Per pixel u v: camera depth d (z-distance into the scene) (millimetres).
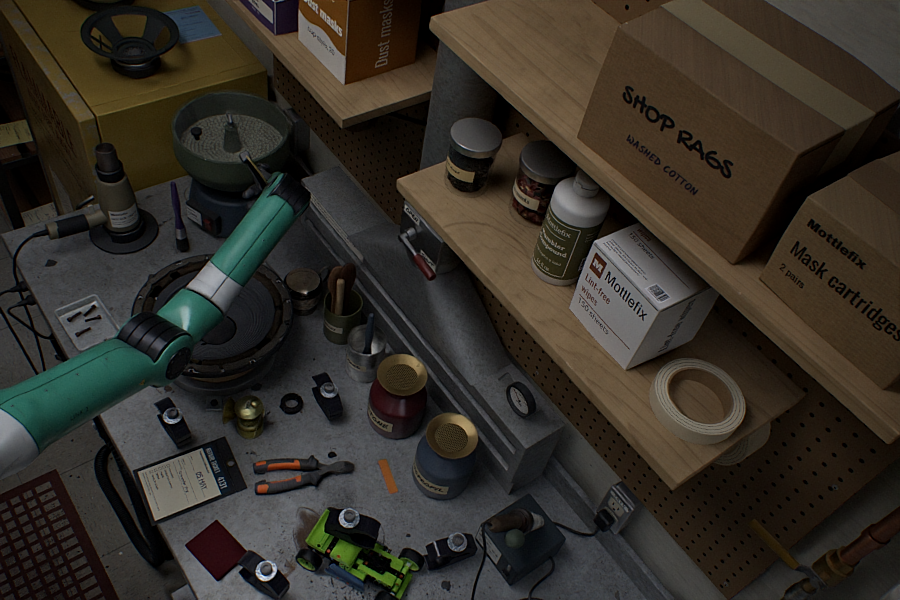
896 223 702
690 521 1351
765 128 716
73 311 1768
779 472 1142
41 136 2344
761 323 770
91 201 2051
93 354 1214
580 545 1584
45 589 2266
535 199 1134
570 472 1665
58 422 1119
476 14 1023
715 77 754
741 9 834
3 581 2266
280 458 1595
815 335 756
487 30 1004
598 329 1040
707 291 972
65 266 1843
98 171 1759
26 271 1820
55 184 2502
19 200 2951
